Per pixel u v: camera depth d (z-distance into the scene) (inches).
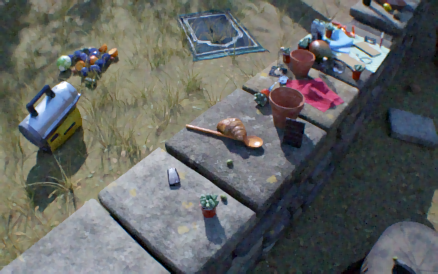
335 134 56.79
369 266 40.87
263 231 47.57
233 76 106.17
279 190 40.60
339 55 59.58
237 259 48.31
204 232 36.92
